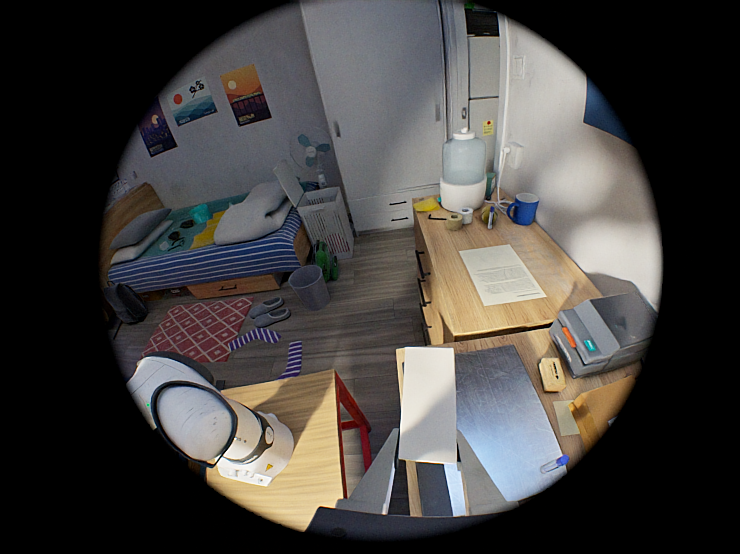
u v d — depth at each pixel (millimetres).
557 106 631
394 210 2258
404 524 79
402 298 1732
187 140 2242
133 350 1692
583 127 553
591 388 415
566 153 647
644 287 443
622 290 516
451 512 297
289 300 1893
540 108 714
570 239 700
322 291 1699
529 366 479
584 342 410
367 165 2003
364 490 113
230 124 2191
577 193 636
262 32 1705
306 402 665
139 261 1846
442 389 161
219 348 1614
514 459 335
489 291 649
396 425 1117
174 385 334
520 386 421
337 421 617
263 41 1758
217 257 1751
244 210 1782
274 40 1764
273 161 2460
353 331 1579
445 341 728
